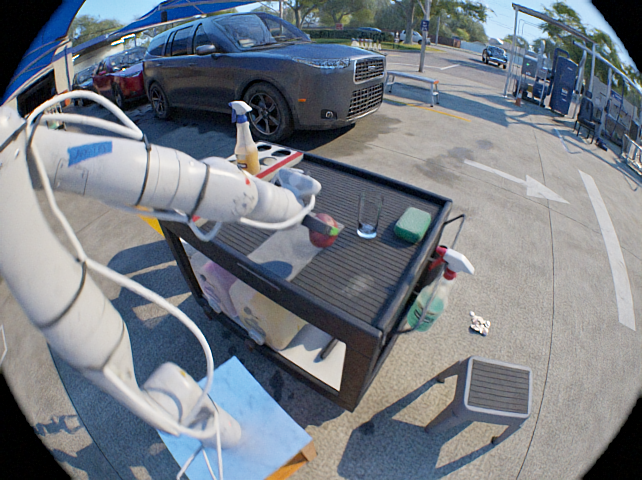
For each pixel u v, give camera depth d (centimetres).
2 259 10.8
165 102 408.1
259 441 53.9
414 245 79.6
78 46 961.4
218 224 38.6
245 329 115.8
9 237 11.3
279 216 45.9
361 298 65.6
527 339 133.1
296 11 2351.8
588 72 1419.5
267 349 108.4
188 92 363.8
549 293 157.1
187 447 50.2
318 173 110.4
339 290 67.5
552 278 167.2
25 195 12.6
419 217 83.0
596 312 138.9
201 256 147.7
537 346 128.6
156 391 32.5
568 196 259.8
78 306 18.8
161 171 25.6
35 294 14.4
